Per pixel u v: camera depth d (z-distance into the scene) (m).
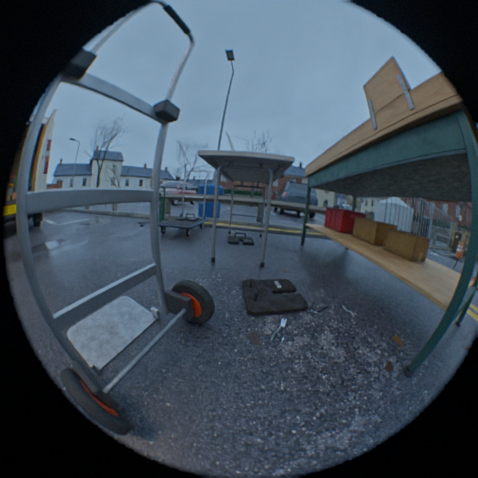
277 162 0.899
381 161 0.485
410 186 0.541
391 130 0.344
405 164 0.348
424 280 0.289
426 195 0.532
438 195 0.413
